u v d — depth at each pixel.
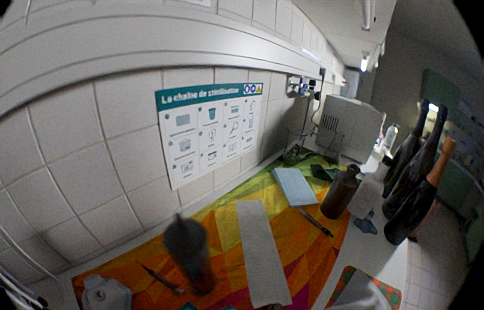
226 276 0.237
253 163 0.547
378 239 0.267
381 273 0.182
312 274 0.230
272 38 0.292
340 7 0.281
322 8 0.335
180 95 0.255
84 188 0.177
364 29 0.287
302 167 0.568
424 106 0.232
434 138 0.181
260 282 0.226
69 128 0.138
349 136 0.613
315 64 0.533
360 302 0.130
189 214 0.365
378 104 2.219
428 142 0.203
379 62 1.888
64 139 0.136
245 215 0.371
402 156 0.326
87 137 0.164
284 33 0.392
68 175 0.151
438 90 0.925
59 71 0.080
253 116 0.436
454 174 0.774
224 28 0.204
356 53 0.744
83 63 0.098
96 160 0.185
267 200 0.419
